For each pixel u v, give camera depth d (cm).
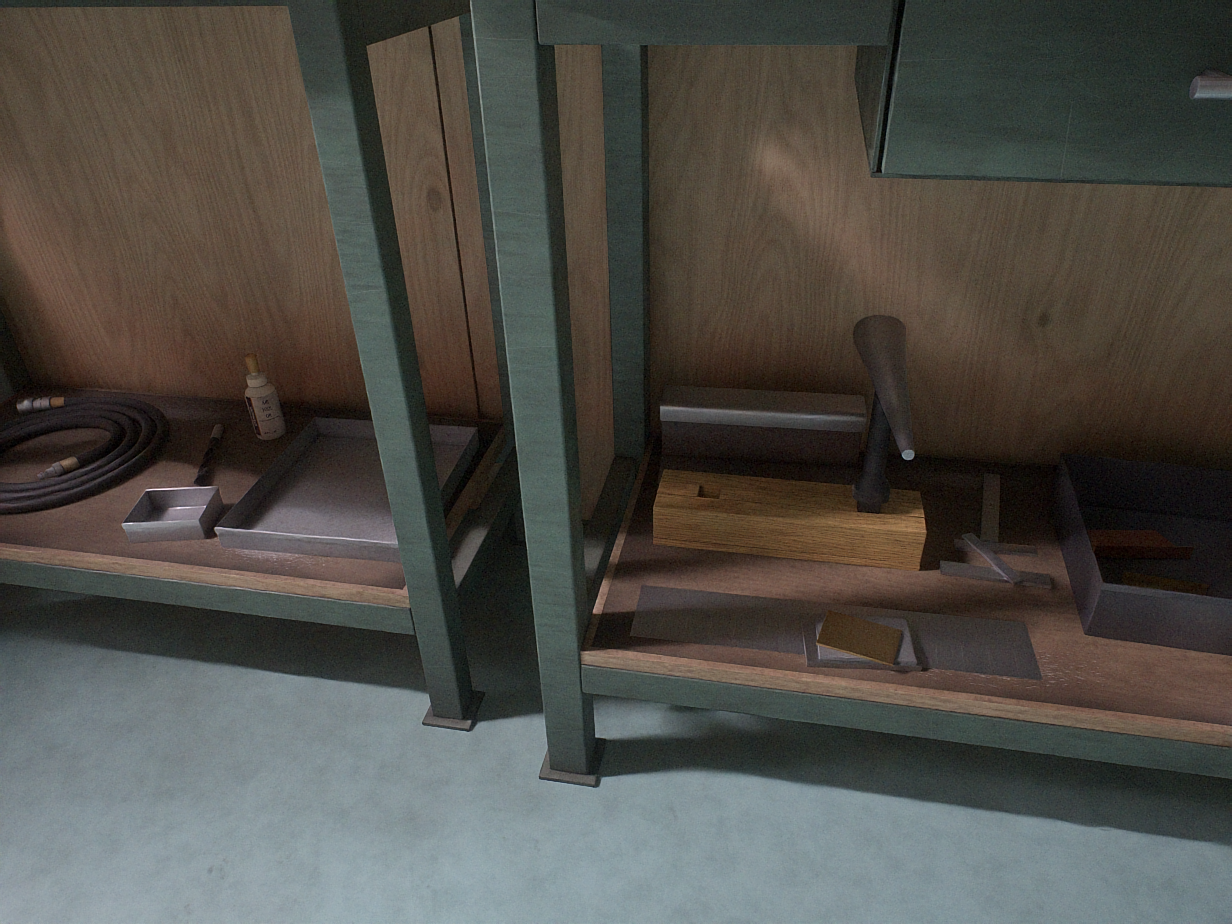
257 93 110.8
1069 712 80.0
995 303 107.2
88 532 106.6
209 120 114.0
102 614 123.3
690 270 112.4
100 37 110.8
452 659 99.5
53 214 126.2
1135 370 108.3
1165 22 50.5
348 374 131.4
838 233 106.3
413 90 106.9
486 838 92.4
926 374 113.8
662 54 99.3
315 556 101.7
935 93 54.7
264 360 133.0
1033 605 92.0
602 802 95.8
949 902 85.4
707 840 91.6
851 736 102.5
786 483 102.5
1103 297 104.4
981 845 90.4
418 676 112.1
